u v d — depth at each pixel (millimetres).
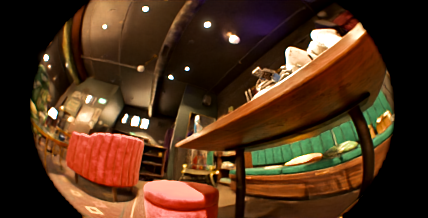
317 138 886
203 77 3438
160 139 5230
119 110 4428
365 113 330
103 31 1172
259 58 2615
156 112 5791
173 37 1786
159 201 200
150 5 991
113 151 523
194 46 2360
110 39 1569
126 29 1473
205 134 377
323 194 264
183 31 1763
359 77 68
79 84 2266
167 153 3394
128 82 3460
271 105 194
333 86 119
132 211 270
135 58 2499
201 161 1470
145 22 1457
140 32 1710
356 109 139
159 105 5086
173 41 1900
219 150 781
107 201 234
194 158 1508
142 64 2767
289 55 278
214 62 2868
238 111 256
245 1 1050
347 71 76
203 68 3084
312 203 265
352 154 246
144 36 1862
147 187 261
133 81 3441
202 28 1861
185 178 1876
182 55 2618
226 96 3591
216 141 477
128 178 536
